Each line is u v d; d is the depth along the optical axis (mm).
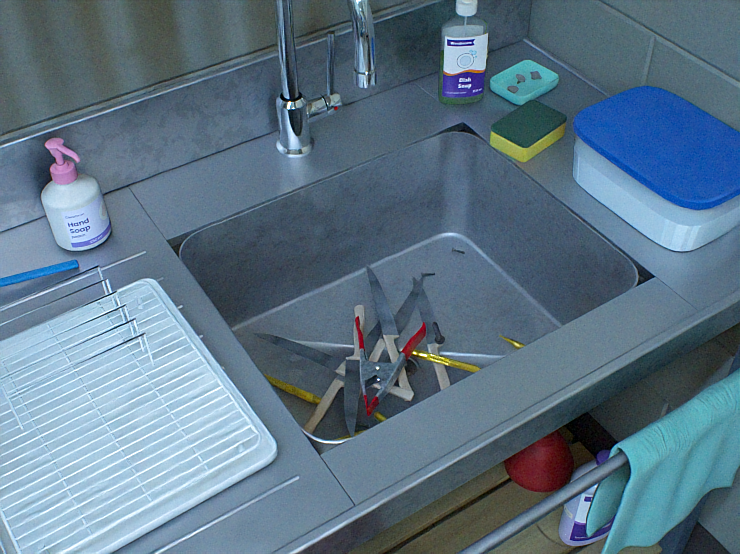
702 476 1102
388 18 1279
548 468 1707
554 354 987
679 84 1231
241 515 851
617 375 976
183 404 940
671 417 1003
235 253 1204
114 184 1192
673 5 1186
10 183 1107
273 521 846
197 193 1193
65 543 828
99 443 906
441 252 1398
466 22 1256
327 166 1230
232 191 1195
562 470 1721
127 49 1106
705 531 1587
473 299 1325
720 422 1033
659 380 1528
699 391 1450
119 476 878
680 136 1123
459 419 926
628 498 1005
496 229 1333
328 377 1224
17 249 1119
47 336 1010
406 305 1312
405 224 1364
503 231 1319
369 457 895
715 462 1123
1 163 1085
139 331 982
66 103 1104
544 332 1277
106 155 1159
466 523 1689
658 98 1183
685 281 1064
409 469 884
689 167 1079
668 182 1059
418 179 1318
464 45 1259
